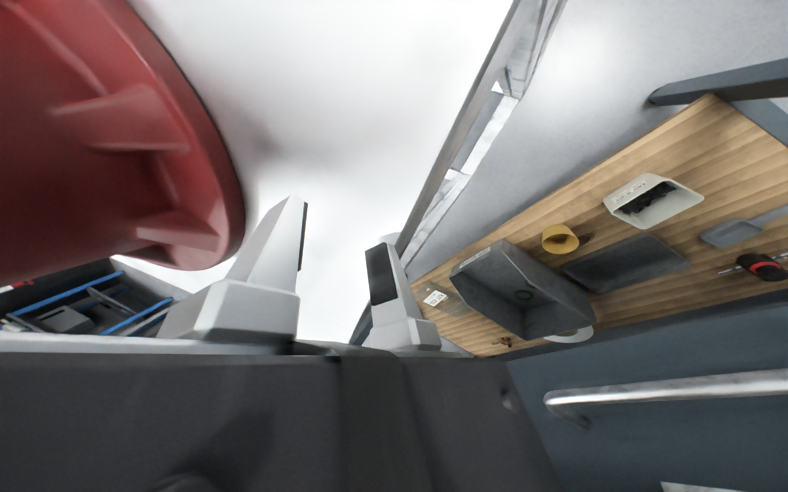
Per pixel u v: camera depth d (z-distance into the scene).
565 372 0.195
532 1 0.072
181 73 0.086
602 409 0.158
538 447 0.064
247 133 0.094
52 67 0.082
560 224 0.601
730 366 0.131
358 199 0.097
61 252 0.101
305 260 0.134
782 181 0.431
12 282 0.103
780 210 0.436
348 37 0.064
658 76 0.559
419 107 0.069
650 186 0.430
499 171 0.798
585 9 0.533
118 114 0.085
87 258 0.117
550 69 0.609
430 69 0.063
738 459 0.107
